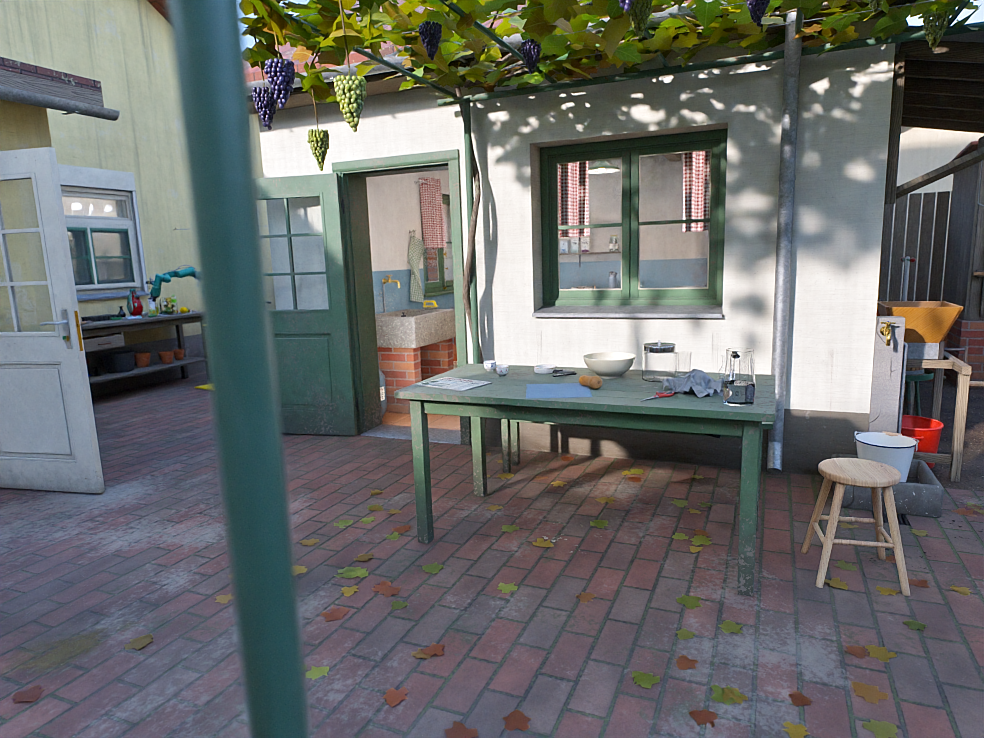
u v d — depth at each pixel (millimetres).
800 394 3763
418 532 3084
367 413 5133
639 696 1970
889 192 3462
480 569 2807
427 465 3035
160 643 2334
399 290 6324
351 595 2625
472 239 4204
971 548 2847
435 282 7063
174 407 6289
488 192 4304
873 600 2457
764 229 3687
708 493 3595
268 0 2056
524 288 4322
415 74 3722
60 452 3908
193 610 2551
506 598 2561
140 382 7492
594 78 3779
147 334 7552
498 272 4375
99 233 7014
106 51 6962
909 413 4606
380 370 5757
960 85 3871
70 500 3826
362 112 4571
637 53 3254
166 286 7763
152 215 7552
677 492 3626
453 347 6795
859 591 2525
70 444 3889
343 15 1967
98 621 2495
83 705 2015
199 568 2906
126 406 6410
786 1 2718
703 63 3538
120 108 7135
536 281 4356
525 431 4503
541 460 4275
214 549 3096
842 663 2093
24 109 4240
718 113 3676
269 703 527
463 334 4545
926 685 1975
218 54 444
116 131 7103
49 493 3960
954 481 3642
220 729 1890
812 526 2798
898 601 2445
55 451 3915
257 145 9026
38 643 2360
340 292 4813
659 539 3041
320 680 2096
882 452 3307
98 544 3197
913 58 3352
